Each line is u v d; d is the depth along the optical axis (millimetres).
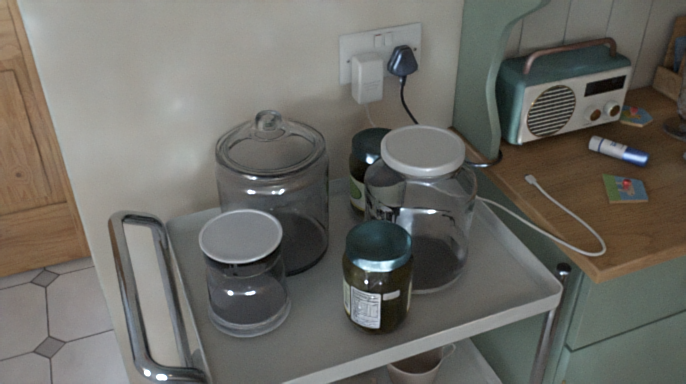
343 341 906
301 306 960
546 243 1048
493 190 1163
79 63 935
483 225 1106
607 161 1150
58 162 2055
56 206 2133
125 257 913
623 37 1275
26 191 2072
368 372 1249
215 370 868
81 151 1007
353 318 899
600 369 1138
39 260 2216
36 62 1009
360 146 1046
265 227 888
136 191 1080
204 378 794
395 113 1191
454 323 931
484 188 1190
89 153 1014
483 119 1141
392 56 1106
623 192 1066
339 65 1091
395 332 919
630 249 964
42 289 2161
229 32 994
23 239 2152
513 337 1212
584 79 1143
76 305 2102
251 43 1016
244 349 896
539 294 976
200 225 1109
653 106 1306
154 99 1006
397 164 877
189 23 964
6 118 1928
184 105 1030
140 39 950
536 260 997
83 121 983
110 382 1860
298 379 823
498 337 1266
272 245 858
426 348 888
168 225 1079
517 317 929
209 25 976
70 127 981
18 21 1795
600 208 1043
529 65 1120
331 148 1180
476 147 1184
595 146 1164
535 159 1157
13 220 2103
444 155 891
